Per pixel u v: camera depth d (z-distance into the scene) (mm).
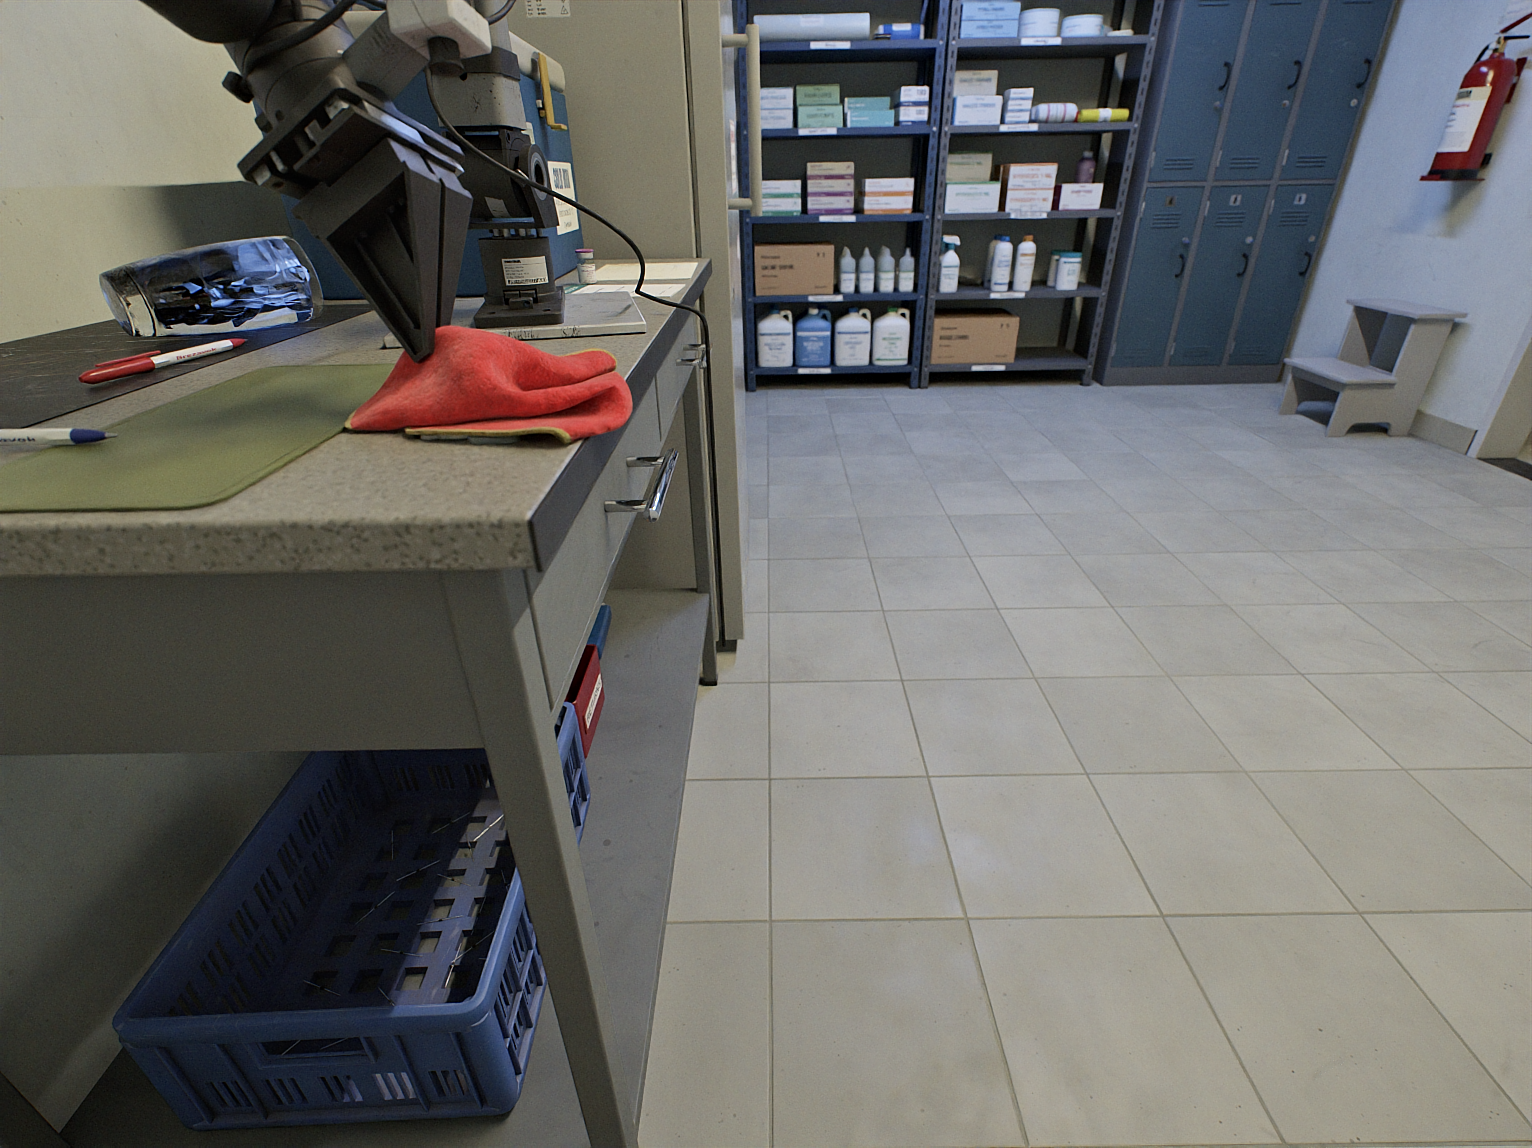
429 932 828
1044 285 3830
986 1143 853
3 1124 597
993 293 3643
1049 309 4120
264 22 356
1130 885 1158
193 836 888
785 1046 951
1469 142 2689
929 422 3344
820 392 3842
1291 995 1000
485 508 306
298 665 375
